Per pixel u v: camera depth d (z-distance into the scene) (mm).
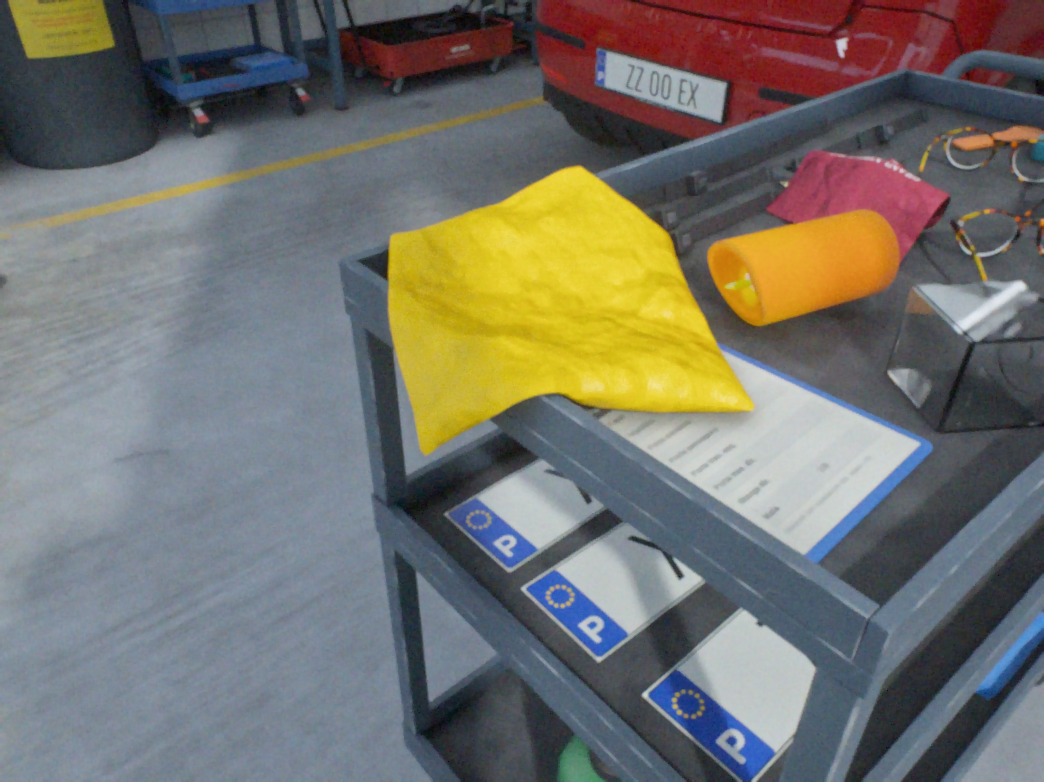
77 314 2391
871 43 2143
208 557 1635
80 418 1996
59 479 1819
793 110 1067
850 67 2177
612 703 717
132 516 1727
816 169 864
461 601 800
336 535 1684
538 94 4183
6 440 1928
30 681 1410
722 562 478
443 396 587
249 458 1878
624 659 754
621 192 914
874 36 2135
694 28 2430
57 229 2850
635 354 596
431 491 928
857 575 476
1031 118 1119
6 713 1362
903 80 1219
